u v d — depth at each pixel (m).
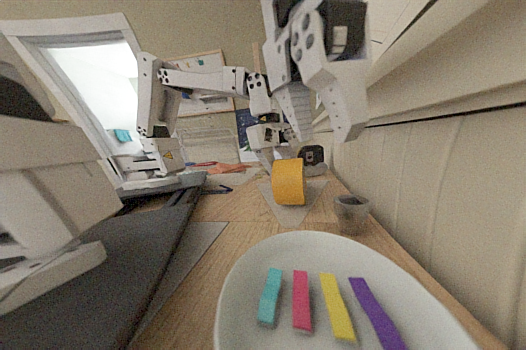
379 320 0.091
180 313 0.115
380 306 0.097
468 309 0.136
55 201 0.100
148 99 0.267
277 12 0.132
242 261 0.124
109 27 1.625
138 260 0.119
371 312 0.095
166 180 0.332
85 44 1.799
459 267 0.132
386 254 0.144
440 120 0.130
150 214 0.195
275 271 0.118
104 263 0.123
